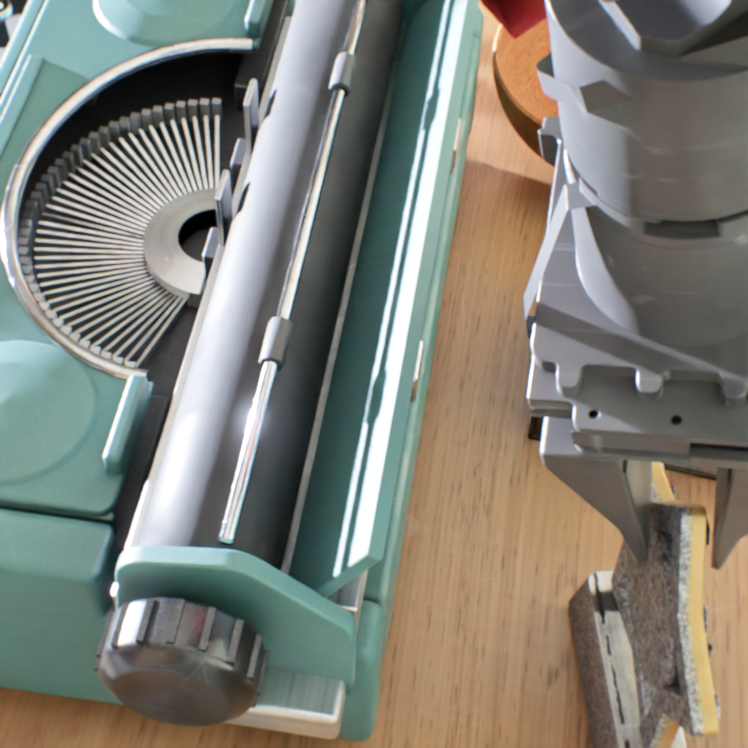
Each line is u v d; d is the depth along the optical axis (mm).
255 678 371
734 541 401
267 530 390
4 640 455
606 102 271
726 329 343
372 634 431
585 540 541
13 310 475
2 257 489
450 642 514
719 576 533
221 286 443
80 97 538
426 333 505
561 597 526
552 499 552
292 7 614
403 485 466
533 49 670
